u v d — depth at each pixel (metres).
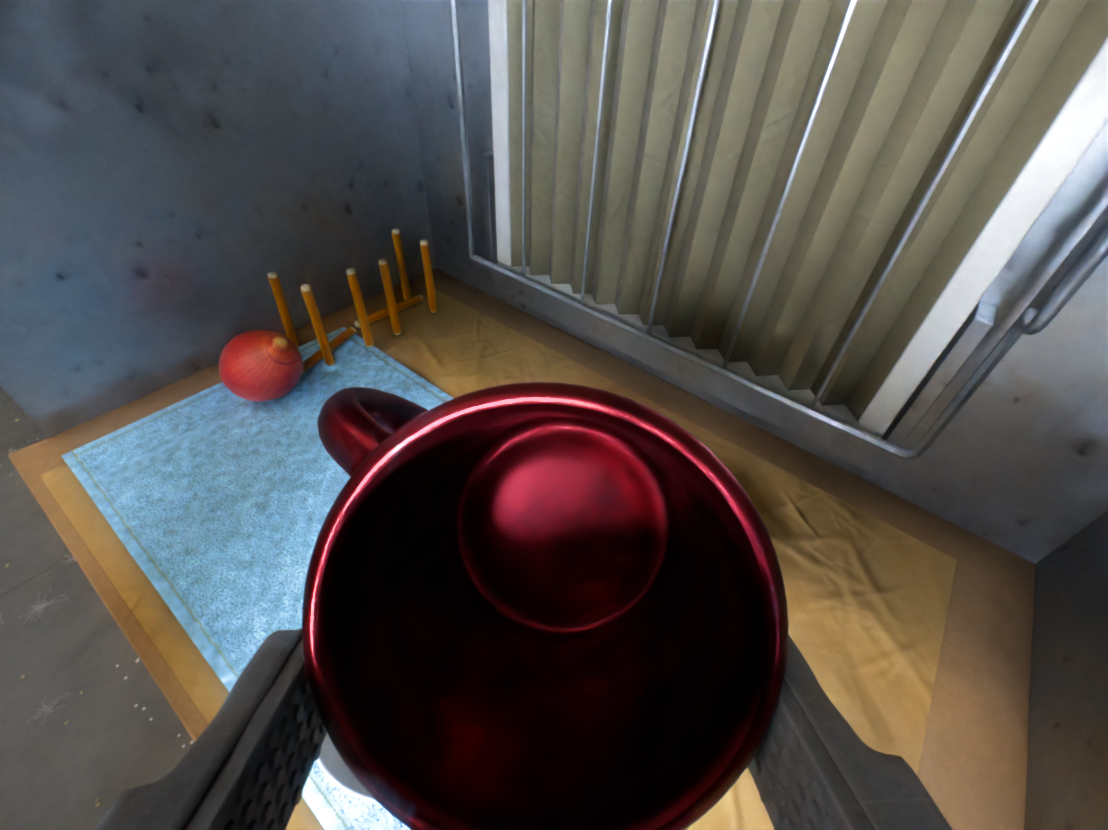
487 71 0.517
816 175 0.375
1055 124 0.276
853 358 0.417
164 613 0.355
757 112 0.374
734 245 0.431
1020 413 0.381
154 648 0.338
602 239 0.509
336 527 0.091
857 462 0.448
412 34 0.552
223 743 0.077
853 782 0.074
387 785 0.091
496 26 0.455
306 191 0.550
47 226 0.400
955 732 0.331
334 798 0.282
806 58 0.341
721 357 0.498
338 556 0.093
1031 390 0.369
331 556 0.091
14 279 0.399
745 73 0.362
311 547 0.395
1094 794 0.265
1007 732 0.333
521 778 0.104
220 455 0.457
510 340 0.627
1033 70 0.280
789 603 0.391
